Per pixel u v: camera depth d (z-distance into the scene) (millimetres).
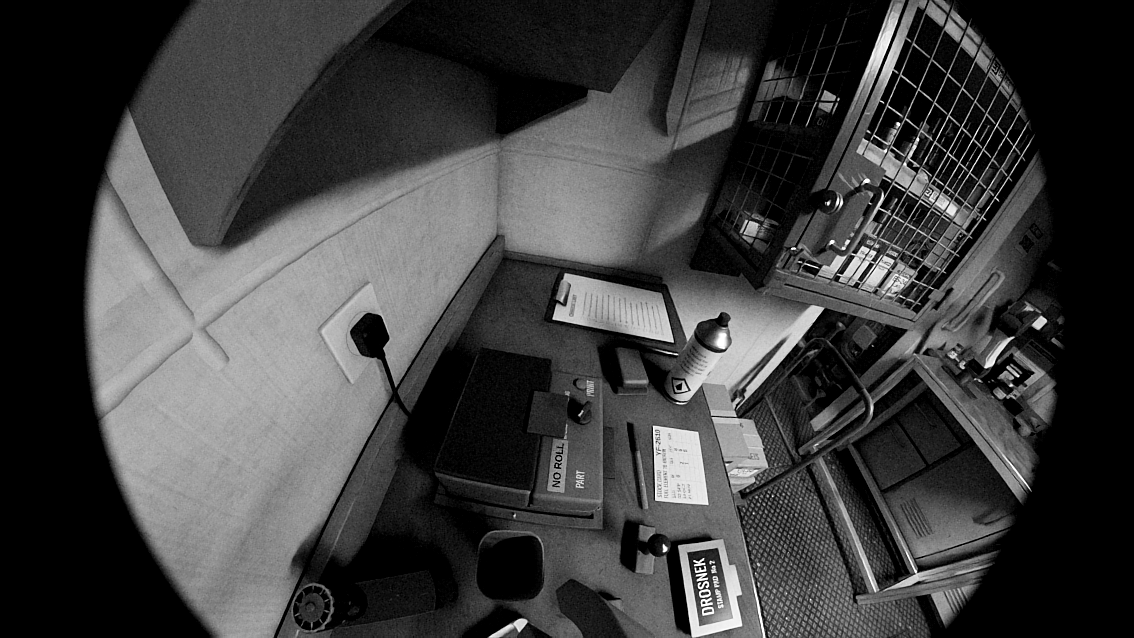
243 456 126
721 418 857
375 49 182
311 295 191
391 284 317
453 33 174
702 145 601
